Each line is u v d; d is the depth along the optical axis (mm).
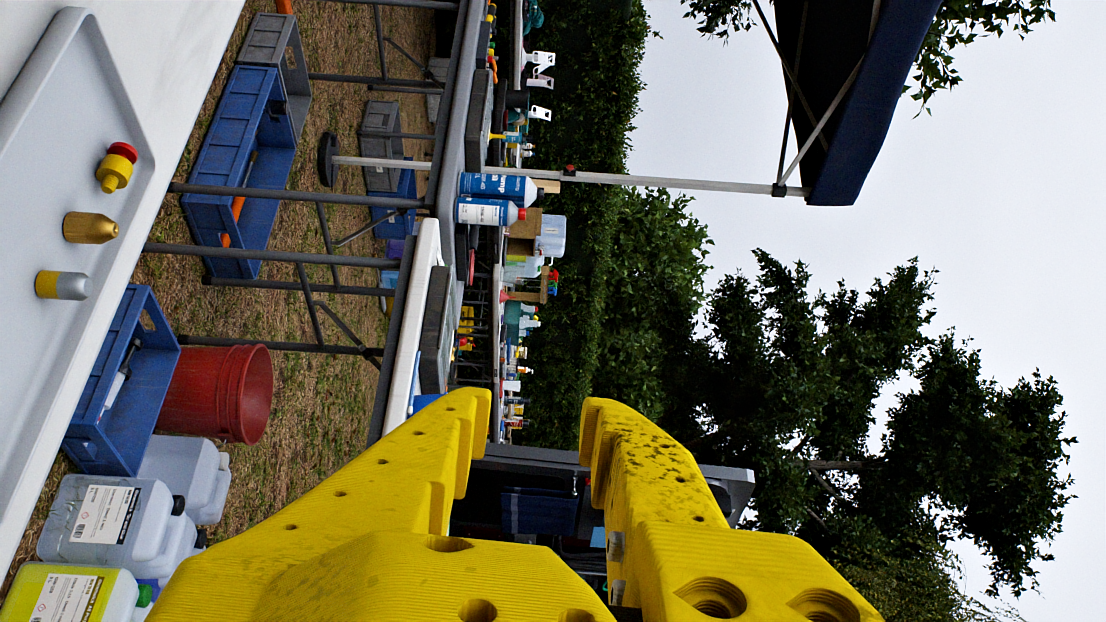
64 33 459
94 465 1968
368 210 5081
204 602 82
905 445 16326
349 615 73
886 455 16998
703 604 80
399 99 5852
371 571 77
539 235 5636
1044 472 15717
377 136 4660
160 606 81
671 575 80
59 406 501
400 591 74
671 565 82
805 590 81
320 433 4290
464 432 136
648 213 39783
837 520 15873
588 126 8082
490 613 74
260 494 3383
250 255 2195
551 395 11756
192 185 2346
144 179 561
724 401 18000
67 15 468
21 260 451
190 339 2509
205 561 87
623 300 39891
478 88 2600
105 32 525
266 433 3400
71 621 1733
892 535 16382
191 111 656
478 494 4251
